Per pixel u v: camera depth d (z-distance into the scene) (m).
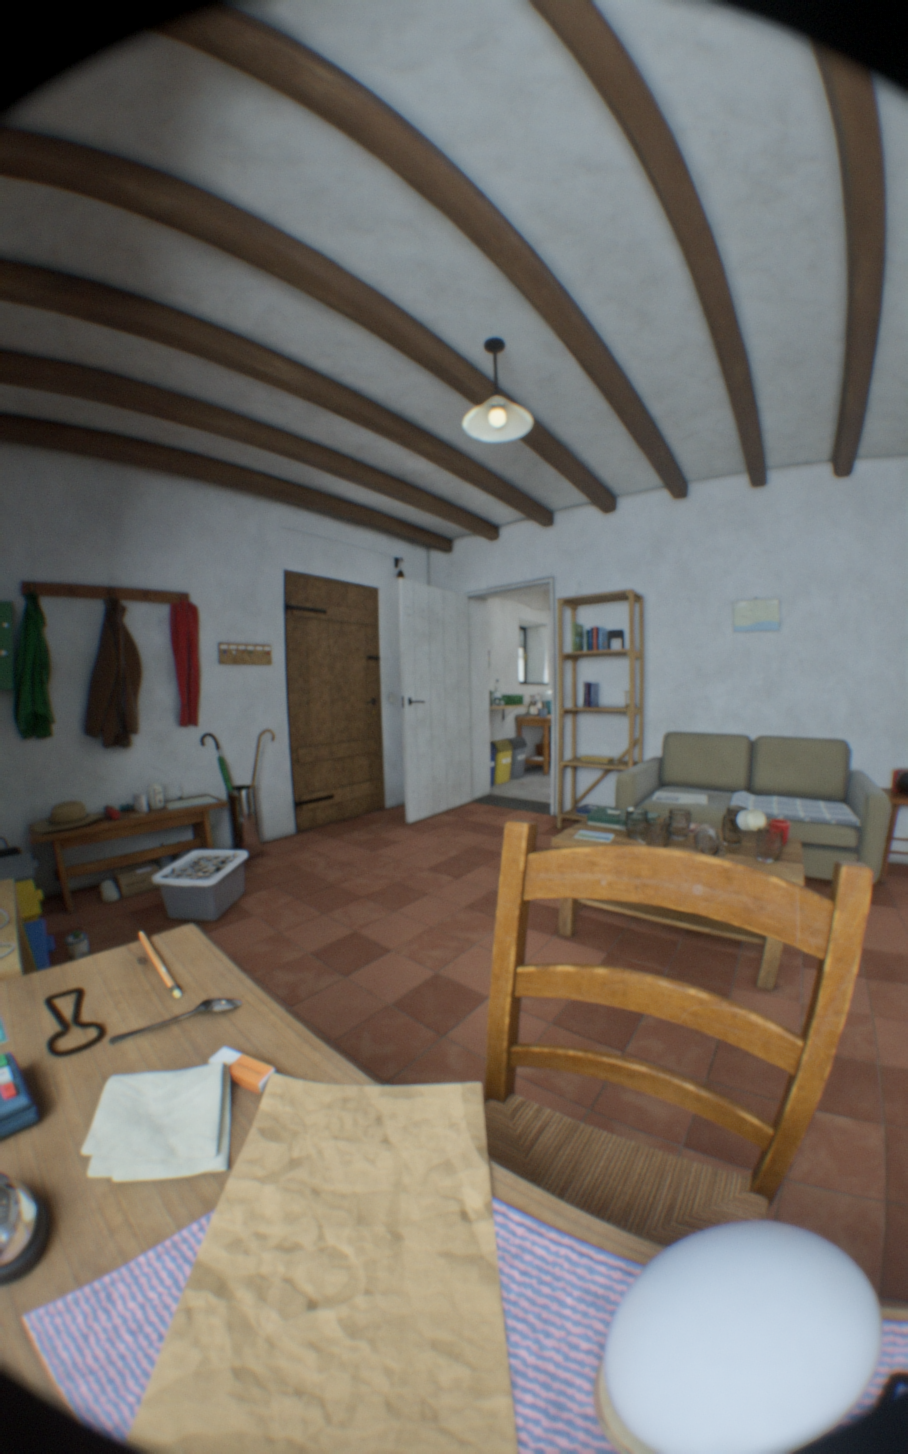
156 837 2.529
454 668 3.993
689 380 1.721
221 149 0.581
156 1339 0.099
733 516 2.663
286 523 3.115
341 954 1.735
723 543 2.733
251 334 1.391
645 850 0.518
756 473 2.349
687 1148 0.811
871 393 1.490
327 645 3.509
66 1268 0.120
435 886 2.415
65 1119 0.232
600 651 3.074
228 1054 0.333
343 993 1.481
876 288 0.825
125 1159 0.212
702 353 1.519
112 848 2.312
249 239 0.862
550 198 0.863
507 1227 0.201
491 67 0.437
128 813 2.236
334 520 3.457
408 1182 0.233
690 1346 0.069
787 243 0.853
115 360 1.333
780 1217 0.574
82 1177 0.189
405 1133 0.275
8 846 1.842
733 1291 0.081
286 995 1.449
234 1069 0.316
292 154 0.655
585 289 1.246
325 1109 0.295
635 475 2.775
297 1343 0.119
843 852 1.835
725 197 0.748
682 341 1.465
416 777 3.648
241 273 1.070
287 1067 0.338
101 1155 0.208
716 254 0.913
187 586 2.597
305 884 2.426
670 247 0.996
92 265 0.831
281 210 0.846
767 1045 0.404
